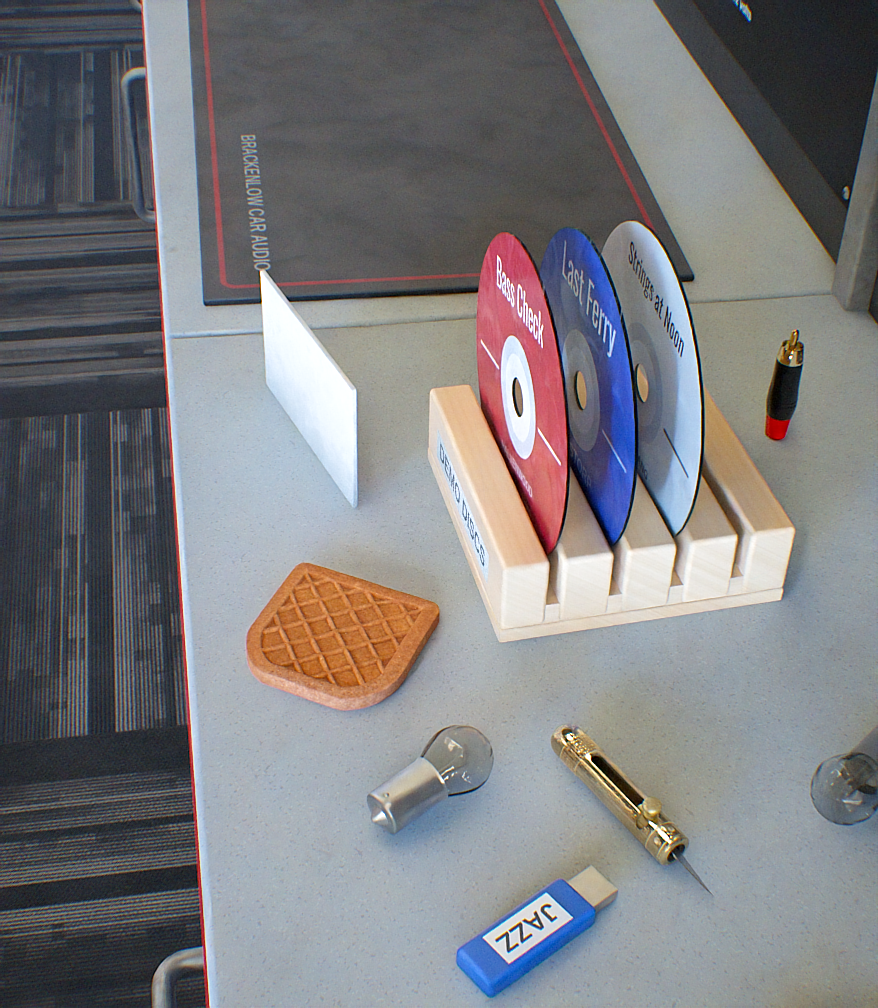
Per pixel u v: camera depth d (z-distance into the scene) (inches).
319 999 18.34
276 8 40.22
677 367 21.92
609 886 19.42
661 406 22.75
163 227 31.86
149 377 89.57
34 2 130.01
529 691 22.26
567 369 23.76
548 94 36.87
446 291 30.20
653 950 19.02
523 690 22.27
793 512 25.54
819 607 23.81
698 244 32.07
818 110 31.35
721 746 21.59
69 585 76.04
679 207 33.23
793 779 21.17
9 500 80.79
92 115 114.56
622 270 23.62
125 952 60.34
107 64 121.31
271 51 38.19
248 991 18.39
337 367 24.20
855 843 20.38
